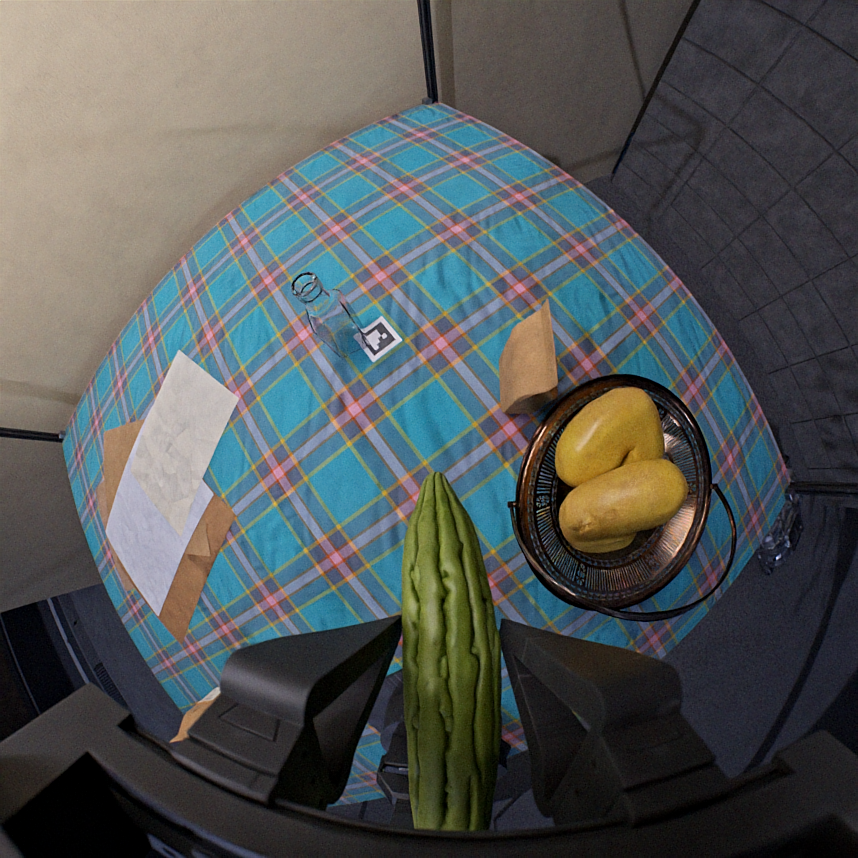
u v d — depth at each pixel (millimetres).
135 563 448
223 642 417
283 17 214
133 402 490
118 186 296
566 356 420
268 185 519
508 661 90
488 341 432
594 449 267
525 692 71
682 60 470
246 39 220
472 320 437
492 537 403
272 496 436
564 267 435
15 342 300
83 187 242
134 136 246
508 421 418
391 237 466
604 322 420
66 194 226
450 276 448
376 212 476
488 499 409
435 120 504
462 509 134
